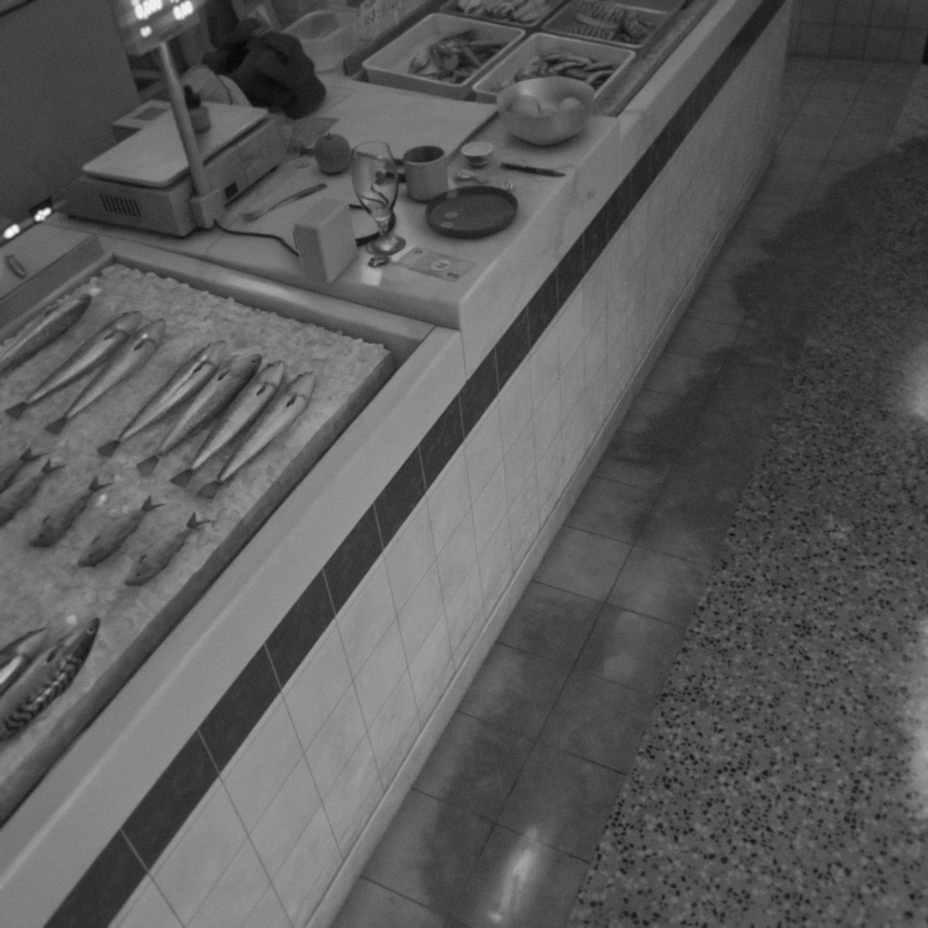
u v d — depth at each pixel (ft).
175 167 5.964
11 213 12.399
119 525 4.407
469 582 6.675
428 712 6.575
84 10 12.643
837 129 13.210
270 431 4.824
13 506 4.498
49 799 3.445
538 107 6.663
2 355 5.252
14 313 5.571
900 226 11.246
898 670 6.887
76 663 3.868
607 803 6.344
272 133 6.555
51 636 4.050
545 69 7.925
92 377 5.230
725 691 6.891
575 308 7.270
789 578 7.587
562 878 6.008
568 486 8.137
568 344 7.324
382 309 5.555
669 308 9.817
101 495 4.628
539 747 6.691
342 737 5.488
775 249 11.117
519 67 8.115
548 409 7.273
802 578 7.575
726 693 6.878
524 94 6.813
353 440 4.751
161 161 6.048
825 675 6.912
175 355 5.374
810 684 6.869
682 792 6.359
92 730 3.644
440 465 5.772
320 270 5.488
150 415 4.932
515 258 5.794
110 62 13.209
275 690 4.694
